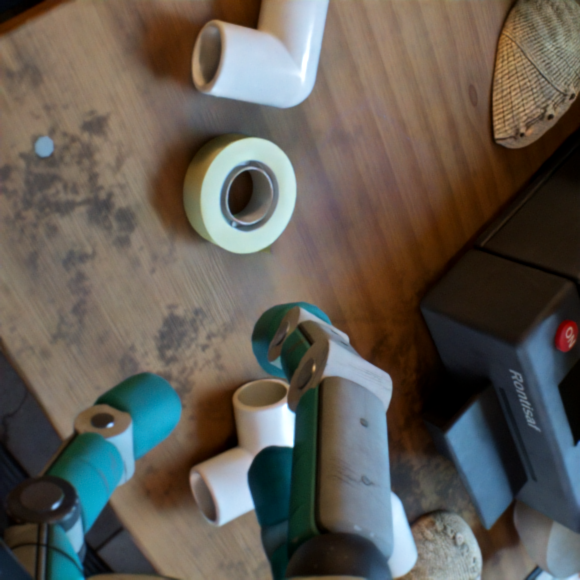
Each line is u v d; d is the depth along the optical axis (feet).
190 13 1.184
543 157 1.848
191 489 1.338
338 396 0.520
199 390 1.316
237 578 1.444
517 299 1.496
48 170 1.077
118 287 1.183
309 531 0.434
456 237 1.690
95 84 1.102
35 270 1.088
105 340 1.182
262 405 1.396
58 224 1.101
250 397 1.380
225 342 1.336
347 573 0.405
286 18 1.194
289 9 1.193
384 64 1.467
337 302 1.494
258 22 1.227
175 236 1.236
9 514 0.541
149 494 1.281
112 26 1.103
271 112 1.318
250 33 1.166
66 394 1.151
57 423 1.148
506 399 1.558
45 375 1.123
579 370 1.545
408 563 1.616
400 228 1.571
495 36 1.660
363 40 1.422
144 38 1.140
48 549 0.513
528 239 1.631
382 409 0.542
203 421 1.332
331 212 1.445
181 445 1.310
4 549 0.294
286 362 0.619
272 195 1.274
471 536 1.848
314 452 0.482
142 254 1.202
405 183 1.559
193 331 1.289
